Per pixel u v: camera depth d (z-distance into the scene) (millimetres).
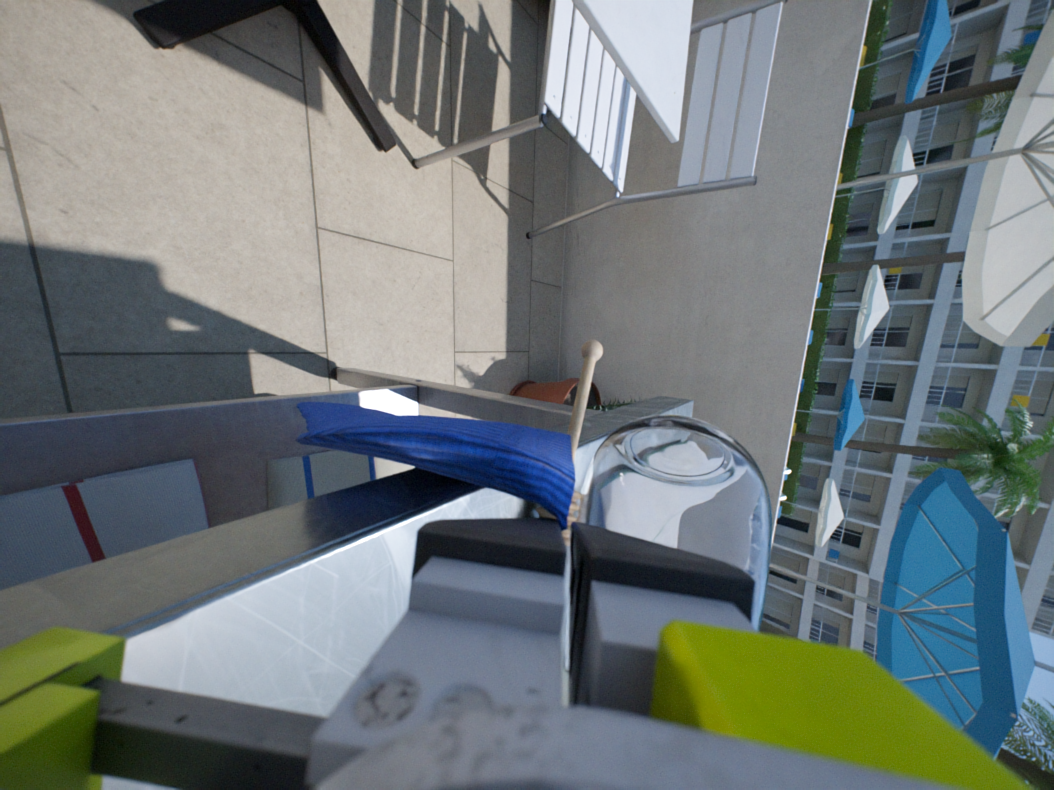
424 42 956
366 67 855
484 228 1206
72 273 568
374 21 855
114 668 51
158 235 633
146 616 73
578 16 784
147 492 368
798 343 1073
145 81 599
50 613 73
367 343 949
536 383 1434
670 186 1253
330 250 848
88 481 344
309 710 98
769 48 867
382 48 877
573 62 793
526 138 1301
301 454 493
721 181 916
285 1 694
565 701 231
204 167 665
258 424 449
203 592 80
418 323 1060
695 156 947
